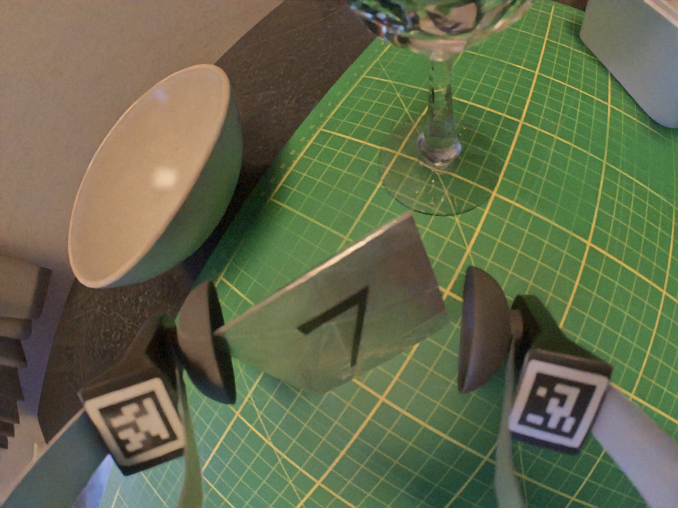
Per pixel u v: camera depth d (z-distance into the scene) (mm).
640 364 68
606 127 100
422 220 116
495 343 60
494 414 85
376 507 84
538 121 113
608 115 101
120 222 143
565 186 100
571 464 66
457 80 134
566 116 109
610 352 75
